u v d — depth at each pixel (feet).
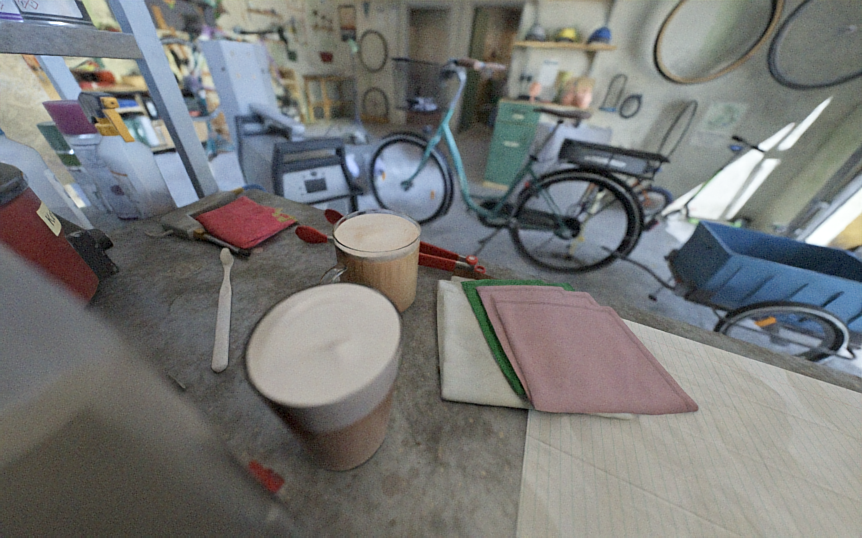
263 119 3.986
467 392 0.707
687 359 0.889
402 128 18.623
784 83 6.595
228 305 0.923
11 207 0.670
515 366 0.760
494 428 0.681
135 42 1.231
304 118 16.881
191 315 0.906
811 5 6.101
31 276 0.196
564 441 0.664
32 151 1.850
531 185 5.083
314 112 18.750
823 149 6.976
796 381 0.848
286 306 0.474
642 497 0.584
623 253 5.090
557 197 6.977
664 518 0.558
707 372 0.853
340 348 0.399
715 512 0.571
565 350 0.822
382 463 0.606
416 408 0.708
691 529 0.547
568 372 0.759
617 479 0.607
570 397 0.696
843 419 0.757
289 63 16.047
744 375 0.853
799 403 0.788
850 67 6.131
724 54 6.980
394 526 0.524
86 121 1.601
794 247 4.517
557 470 0.614
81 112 1.575
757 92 7.063
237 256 1.184
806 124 6.981
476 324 0.918
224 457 0.245
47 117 1.863
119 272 1.052
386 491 0.566
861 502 0.603
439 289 1.052
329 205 3.664
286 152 2.868
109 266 0.918
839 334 3.622
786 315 4.020
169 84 1.373
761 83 6.957
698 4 6.758
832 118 6.754
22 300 0.168
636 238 4.829
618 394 0.728
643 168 4.214
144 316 0.890
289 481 0.569
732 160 7.265
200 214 1.265
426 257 1.158
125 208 1.886
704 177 8.356
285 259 1.189
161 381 0.188
